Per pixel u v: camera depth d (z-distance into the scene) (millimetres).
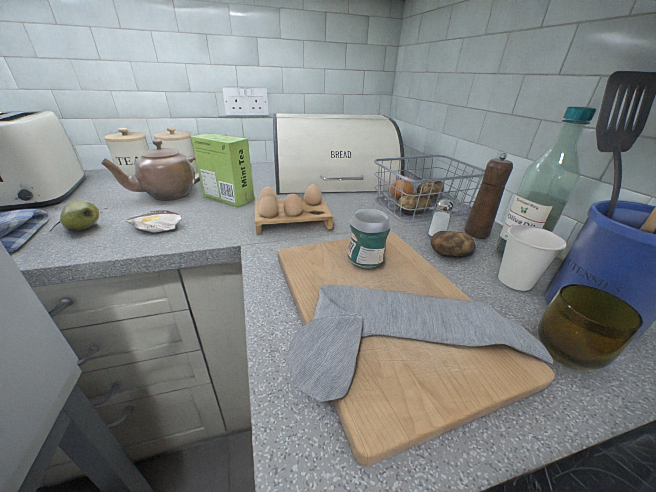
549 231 472
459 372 321
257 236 613
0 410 338
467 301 410
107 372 704
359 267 489
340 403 287
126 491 627
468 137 771
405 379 312
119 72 860
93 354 675
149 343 704
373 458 252
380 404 287
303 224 668
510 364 332
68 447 508
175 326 700
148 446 897
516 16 605
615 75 368
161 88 907
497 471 260
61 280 516
